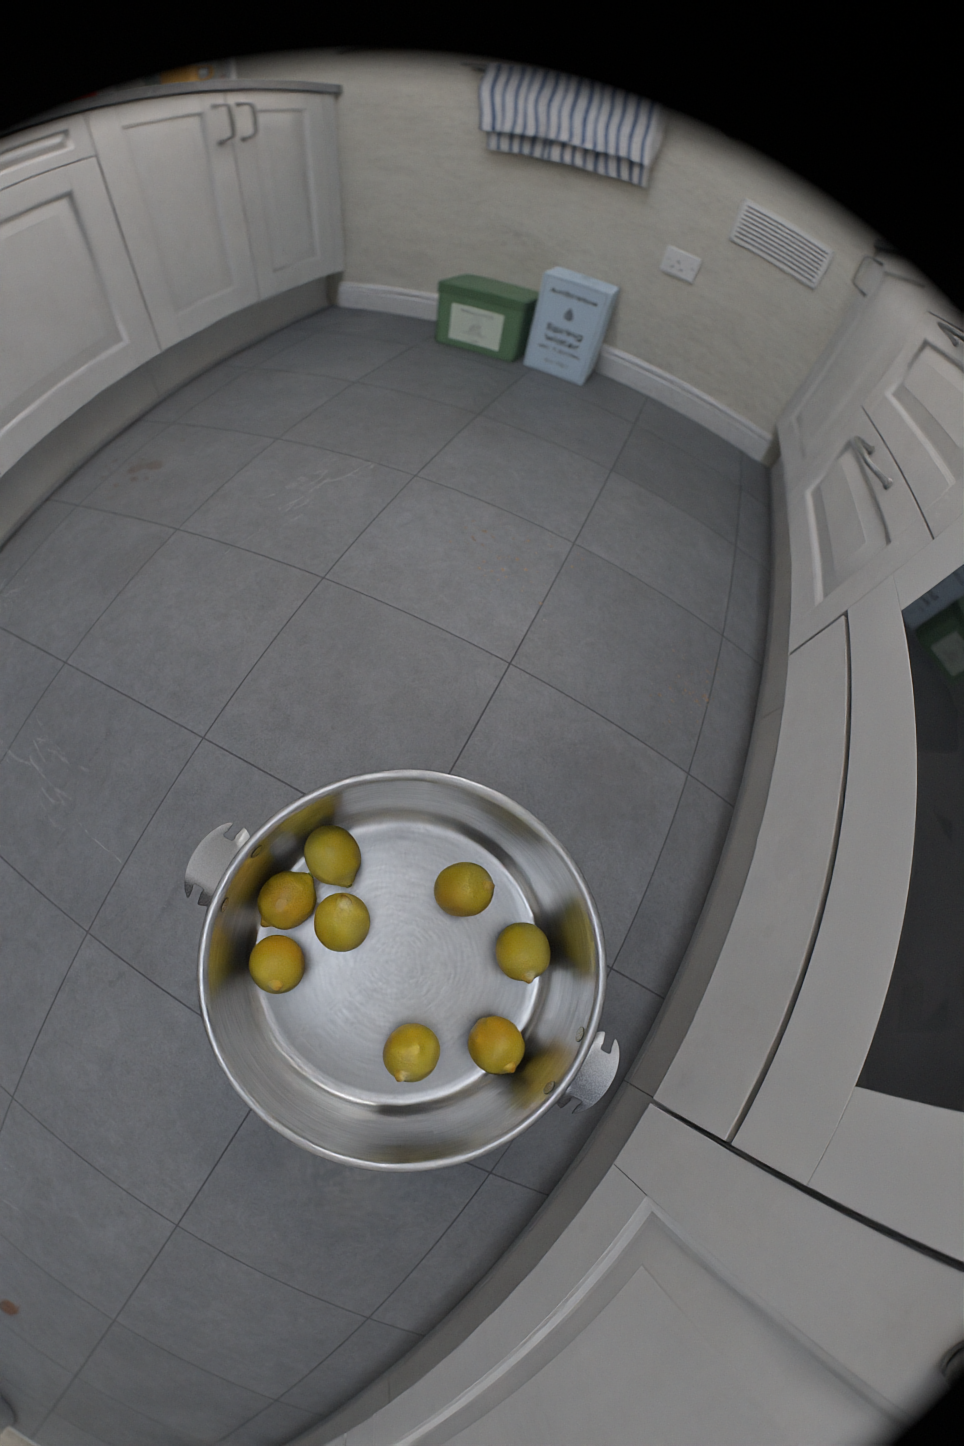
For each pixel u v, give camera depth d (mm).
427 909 544
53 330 381
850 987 205
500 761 577
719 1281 163
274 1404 406
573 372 726
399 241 573
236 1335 441
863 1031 177
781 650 554
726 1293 151
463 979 529
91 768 589
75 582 653
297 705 596
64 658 624
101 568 655
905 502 190
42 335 374
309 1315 450
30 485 654
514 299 574
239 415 727
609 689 592
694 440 720
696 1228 212
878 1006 173
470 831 549
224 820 572
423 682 597
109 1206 483
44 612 644
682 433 724
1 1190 481
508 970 482
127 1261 465
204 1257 470
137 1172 494
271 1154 500
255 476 682
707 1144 260
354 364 763
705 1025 349
